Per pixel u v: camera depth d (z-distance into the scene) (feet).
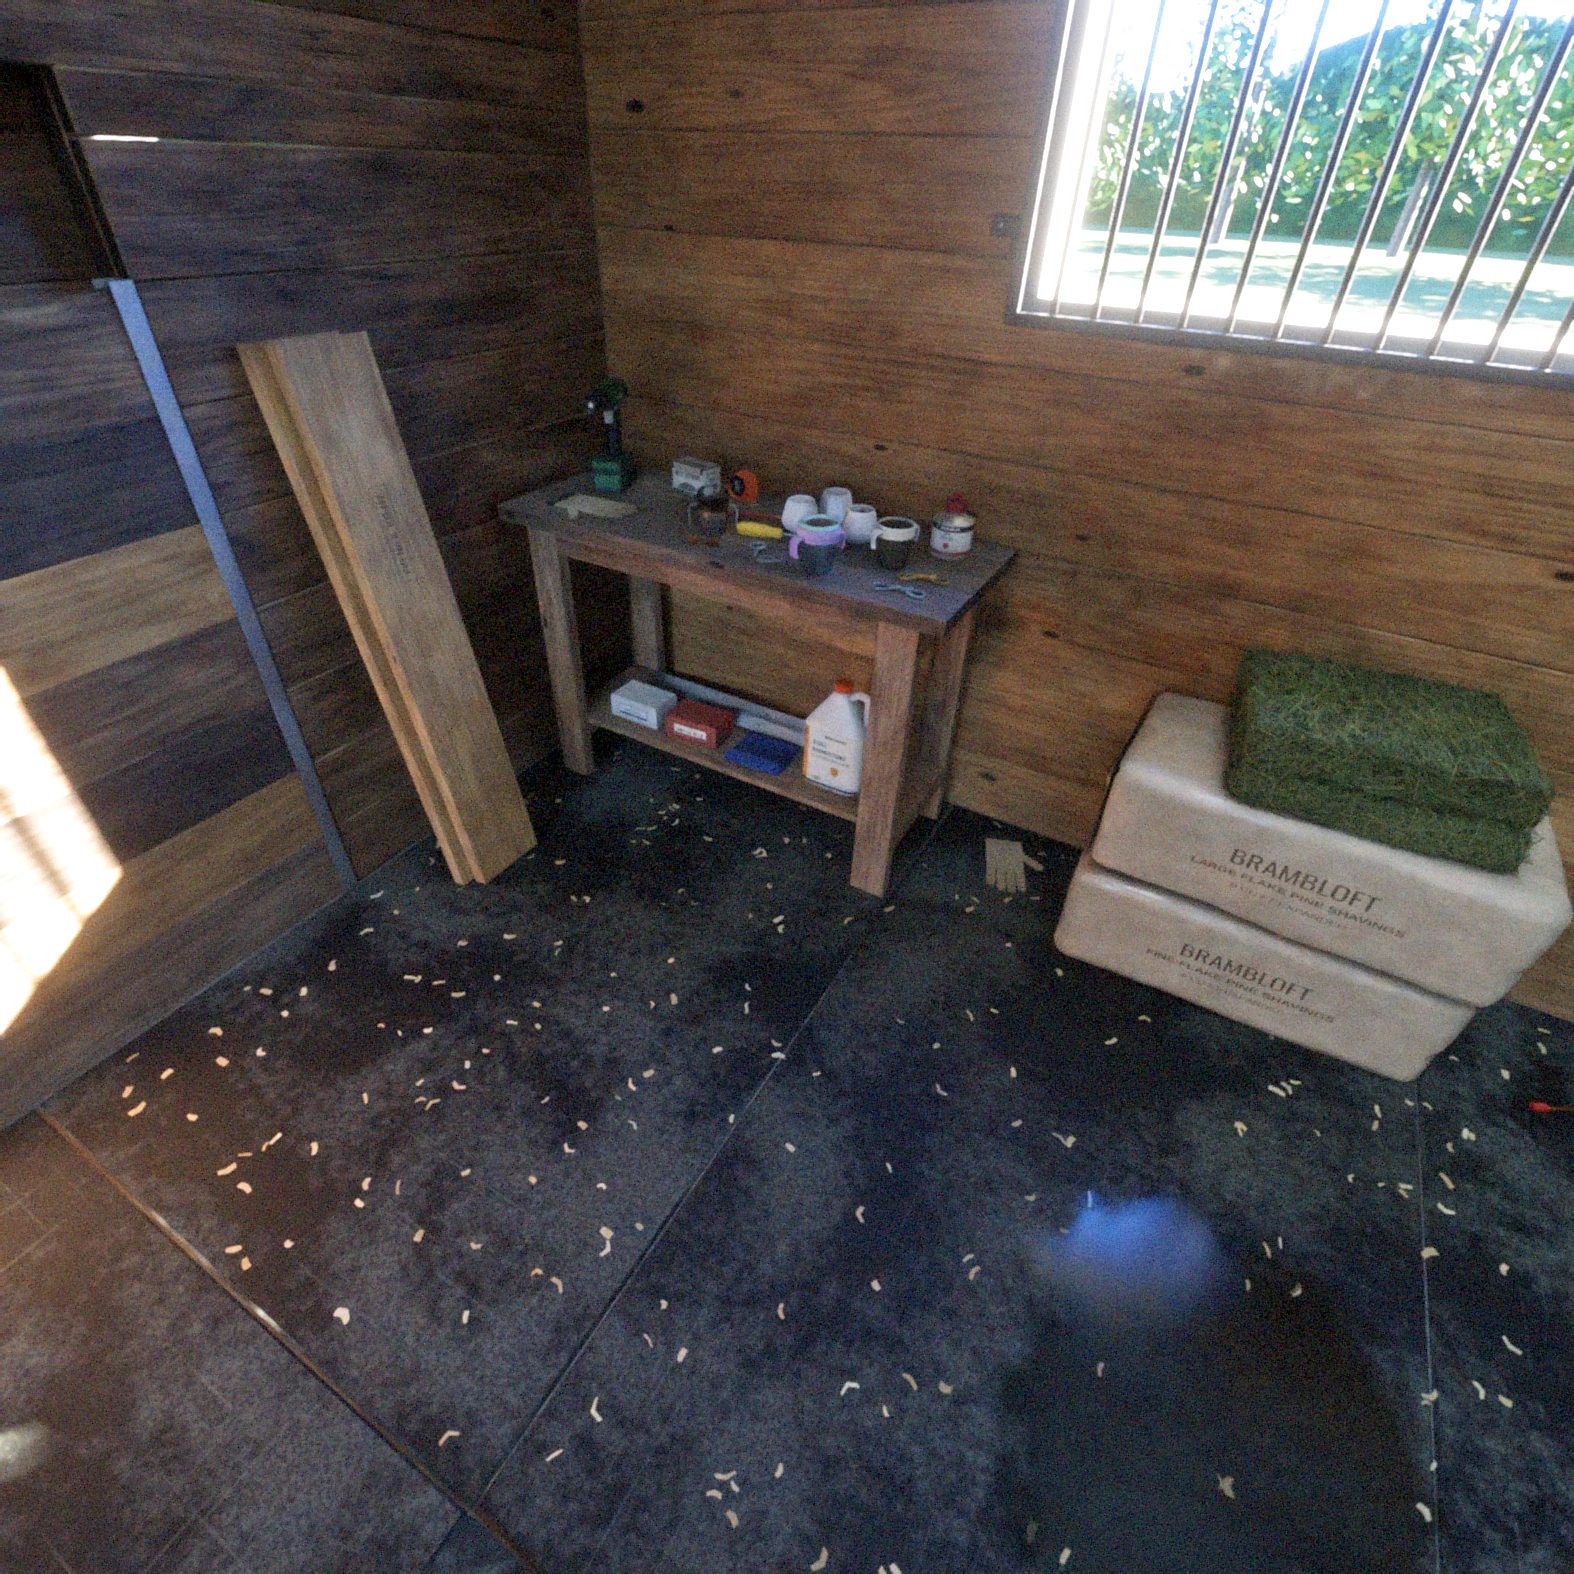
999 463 6.046
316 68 4.605
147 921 5.346
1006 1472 3.765
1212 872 5.307
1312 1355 4.180
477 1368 4.027
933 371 5.950
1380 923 4.871
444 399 5.996
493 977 5.968
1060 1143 5.078
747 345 6.559
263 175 4.554
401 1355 4.059
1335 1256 4.580
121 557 4.568
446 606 5.931
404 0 4.882
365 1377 3.979
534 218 6.161
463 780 6.333
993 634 6.757
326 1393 3.920
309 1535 3.508
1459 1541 3.605
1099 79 4.577
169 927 5.489
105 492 4.409
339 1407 3.878
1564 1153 5.115
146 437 4.491
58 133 3.908
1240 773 4.925
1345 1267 4.534
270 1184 4.713
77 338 4.098
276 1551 3.462
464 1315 4.207
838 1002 5.890
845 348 6.183
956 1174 4.899
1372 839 4.766
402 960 6.066
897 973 6.122
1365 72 4.057
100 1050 5.339
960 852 7.241
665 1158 4.921
